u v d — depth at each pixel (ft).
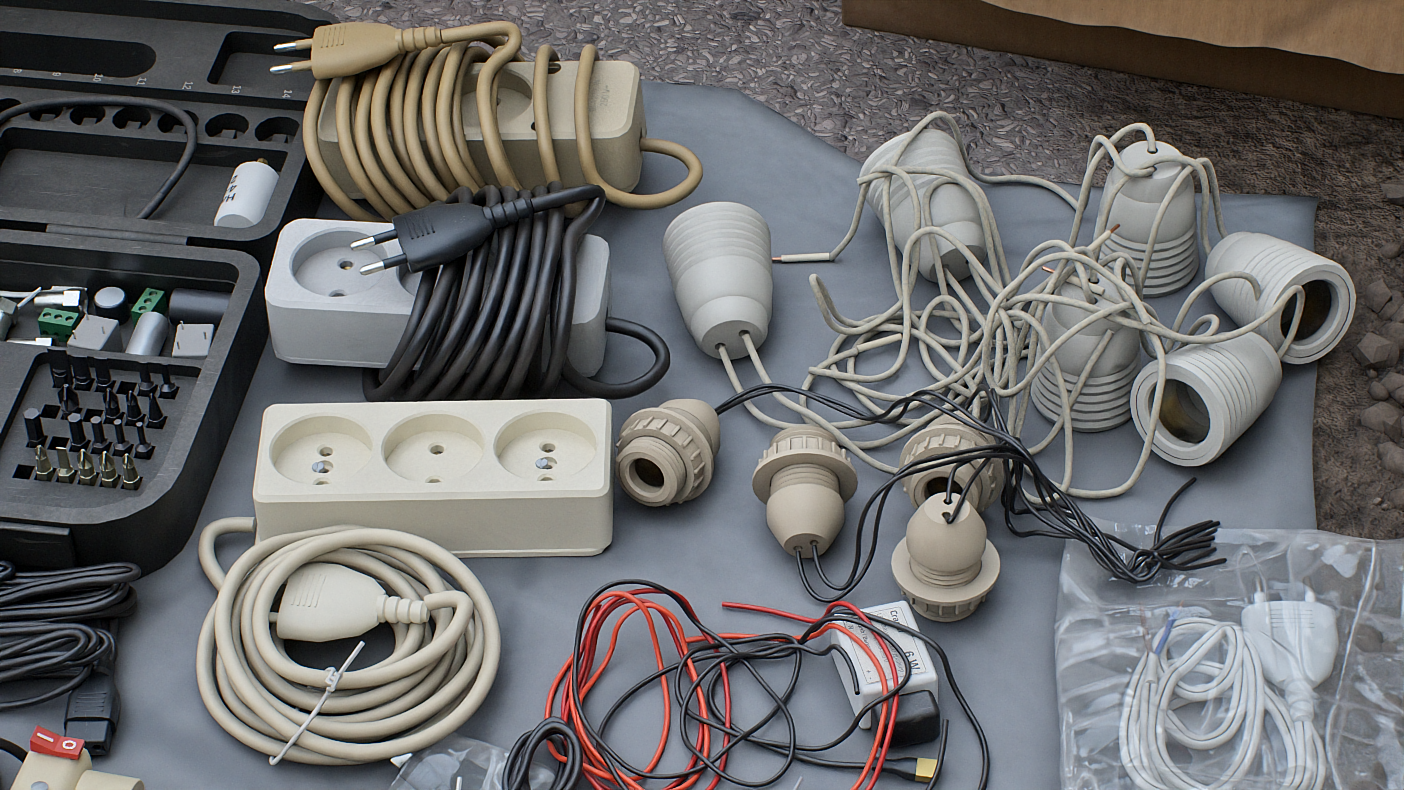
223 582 4.362
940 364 4.787
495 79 4.947
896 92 5.231
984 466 4.423
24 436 4.638
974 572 4.396
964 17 5.267
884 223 4.904
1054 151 5.121
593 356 4.694
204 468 4.609
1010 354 4.596
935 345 4.771
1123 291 4.590
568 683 4.364
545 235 4.663
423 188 4.919
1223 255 4.780
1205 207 4.823
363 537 4.408
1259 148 5.114
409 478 4.538
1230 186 5.054
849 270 4.930
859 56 5.297
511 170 4.897
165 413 4.663
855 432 4.693
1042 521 4.478
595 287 4.677
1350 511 4.597
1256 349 4.620
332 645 4.436
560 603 4.477
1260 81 5.179
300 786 4.268
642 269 4.942
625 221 5.019
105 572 4.415
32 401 4.687
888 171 4.806
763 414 4.692
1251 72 5.173
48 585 4.423
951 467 4.464
